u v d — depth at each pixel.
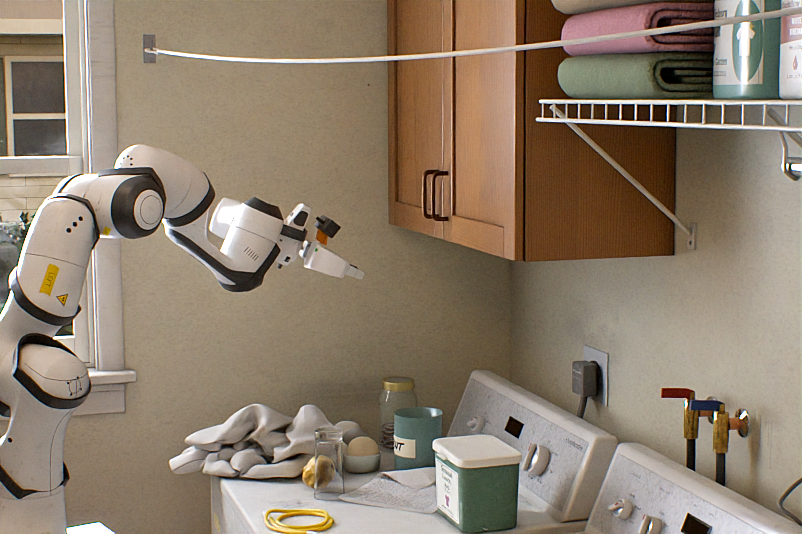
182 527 3.267
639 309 2.787
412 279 3.371
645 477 2.439
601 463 2.624
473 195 2.754
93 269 3.138
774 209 2.301
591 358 3.006
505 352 3.467
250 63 3.190
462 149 2.805
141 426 3.210
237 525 2.784
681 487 2.327
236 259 2.629
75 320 3.182
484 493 2.546
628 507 2.438
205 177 2.498
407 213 3.152
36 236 2.239
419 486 2.858
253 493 2.823
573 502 2.616
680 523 2.290
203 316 3.225
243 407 3.279
